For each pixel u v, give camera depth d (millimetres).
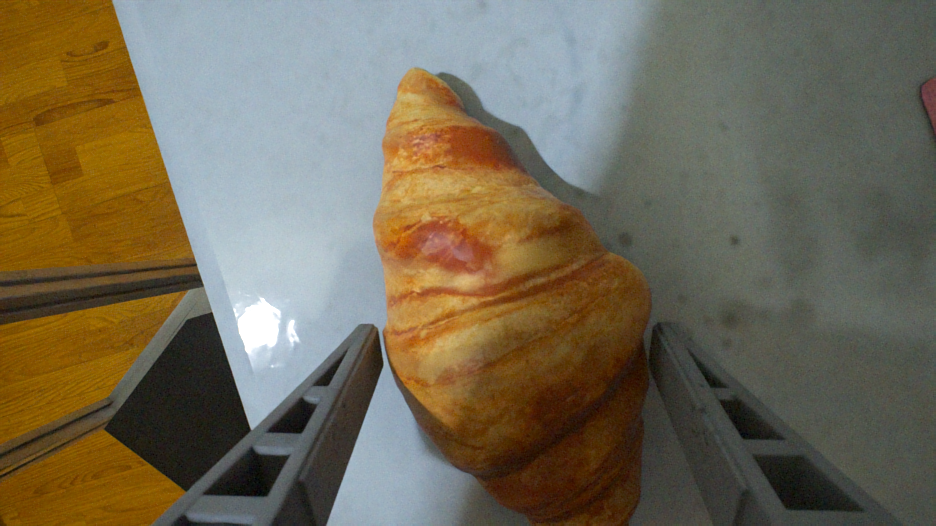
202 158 134
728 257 136
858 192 135
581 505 112
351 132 134
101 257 1048
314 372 104
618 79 133
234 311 136
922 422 139
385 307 137
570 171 135
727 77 133
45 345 1059
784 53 133
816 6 132
